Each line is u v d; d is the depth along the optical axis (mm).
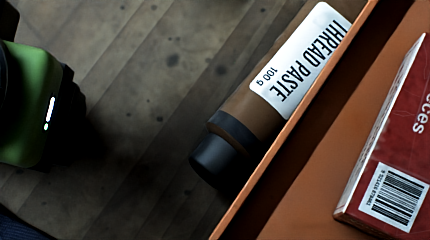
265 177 505
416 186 454
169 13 662
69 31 662
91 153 654
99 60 660
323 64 634
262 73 630
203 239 647
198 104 656
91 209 650
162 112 656
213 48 659
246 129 614
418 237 452
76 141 618
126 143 654
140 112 656
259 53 658
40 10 663
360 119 507
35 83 517
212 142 619
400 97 458
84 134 655
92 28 662
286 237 502
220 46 659
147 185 651
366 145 491
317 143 507
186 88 657
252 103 620
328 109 508
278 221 503
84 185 652
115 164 653
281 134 495
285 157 506
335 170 505
